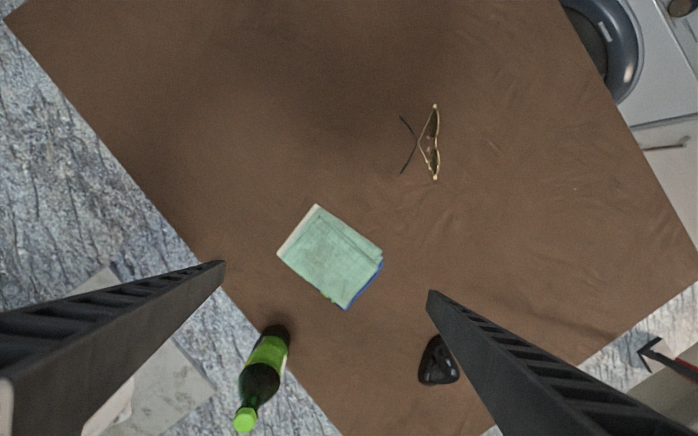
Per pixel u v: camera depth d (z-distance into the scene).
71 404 0.058
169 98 0.552
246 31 0.549
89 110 0.545
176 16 0.539
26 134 0.543
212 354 0.607
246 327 0.606
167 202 0.570
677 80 0.766
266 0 0.545
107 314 0.071
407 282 0.617
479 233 0.617
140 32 0.537
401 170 0.593
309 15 0.553
